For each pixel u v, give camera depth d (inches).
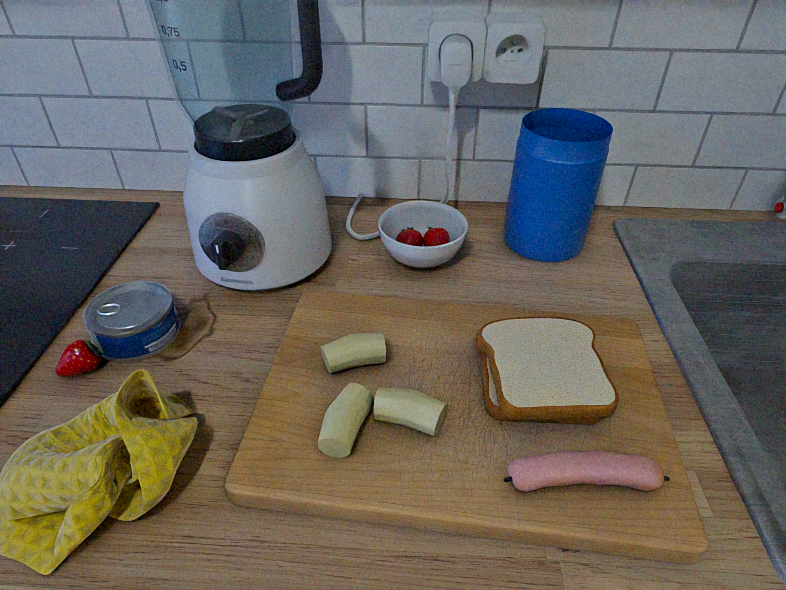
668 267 26.44
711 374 20.99
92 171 31.95
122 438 16.22
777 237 28.52
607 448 17.45
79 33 27.06
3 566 15.36
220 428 19.07
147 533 16.12
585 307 24.22
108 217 29.62
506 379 18.36
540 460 16.01
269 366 21.38
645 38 25.55
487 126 28.71
